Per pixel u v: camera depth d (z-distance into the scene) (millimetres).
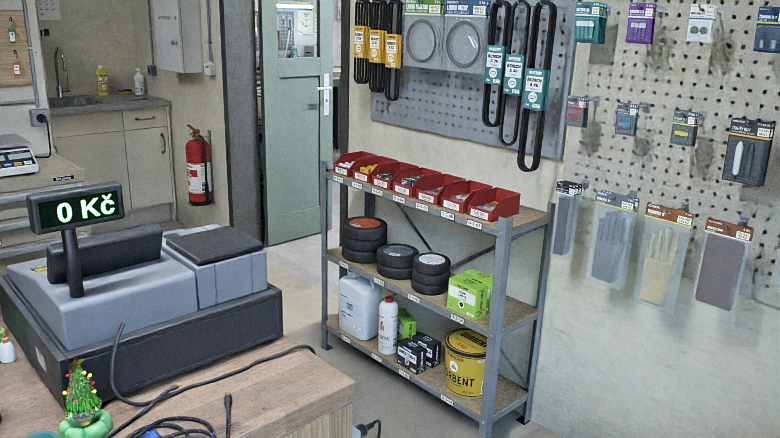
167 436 932
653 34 1737
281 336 1250
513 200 2169
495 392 2258
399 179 2443
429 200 2300
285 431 1020
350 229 2687
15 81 2533
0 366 1105
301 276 3793
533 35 1988
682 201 1874
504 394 2433
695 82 1780
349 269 2719
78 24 4383
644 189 1956
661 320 2020
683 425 2031
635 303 2077
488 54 2128
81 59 4456
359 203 3056
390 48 2470
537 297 2355
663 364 2044
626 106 1826
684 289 1944
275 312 1207
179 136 4408
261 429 982
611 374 2197
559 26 2062
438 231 2694
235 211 4026
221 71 3798
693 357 1963
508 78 2076
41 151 2686
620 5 1897
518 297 2441
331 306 3422
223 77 3778
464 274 2359
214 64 3833
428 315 2845
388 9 2439
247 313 1161
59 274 1014
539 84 1996
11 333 1218
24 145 2381
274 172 4110
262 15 3760
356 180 2578
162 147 4462
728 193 1772
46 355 987
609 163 2027
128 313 1018
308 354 1188
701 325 1925
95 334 988
